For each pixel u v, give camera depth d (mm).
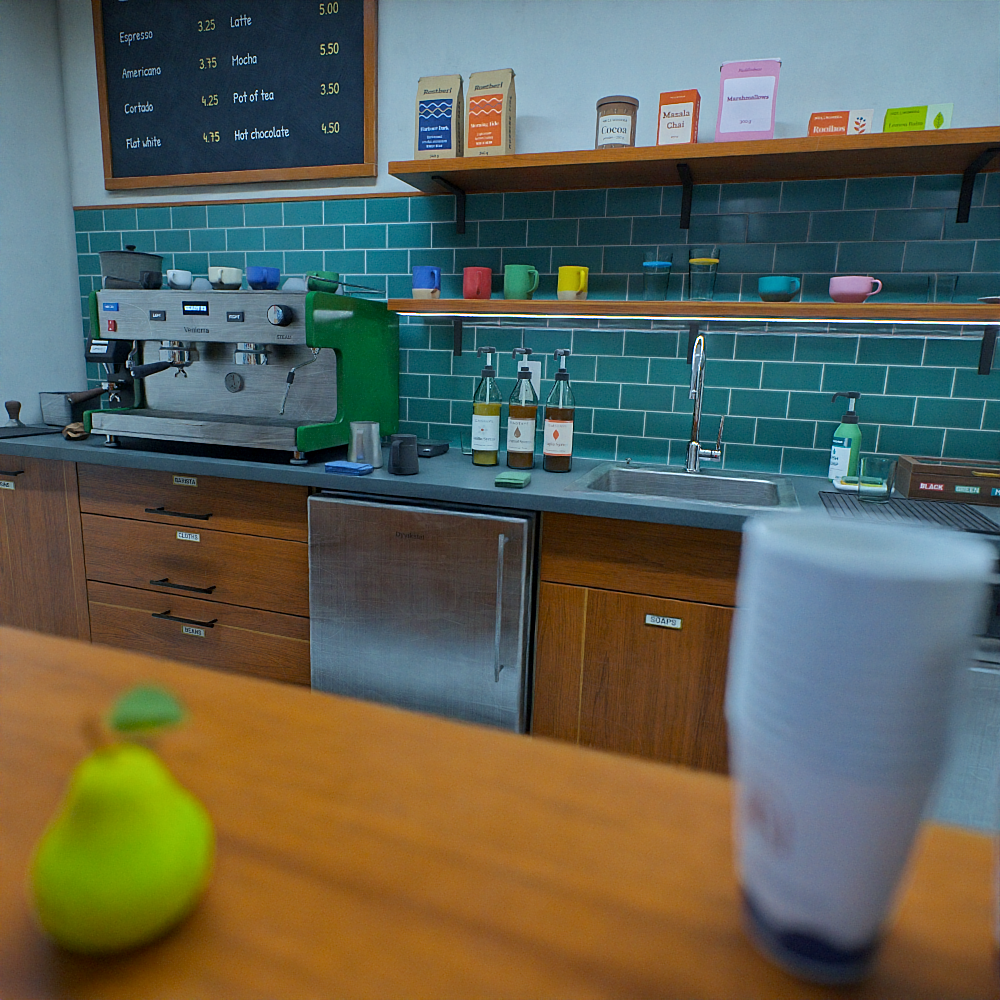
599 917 362
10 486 2144
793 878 322
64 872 315
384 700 1784
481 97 1930
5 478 2145
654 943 347
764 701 318
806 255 1862
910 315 1607
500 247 2122
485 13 2025
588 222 2027
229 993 313
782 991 323
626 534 1549
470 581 1645
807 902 322
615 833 427
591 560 1586
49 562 2148
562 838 421
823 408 1913
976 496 1615
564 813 444
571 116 1999
